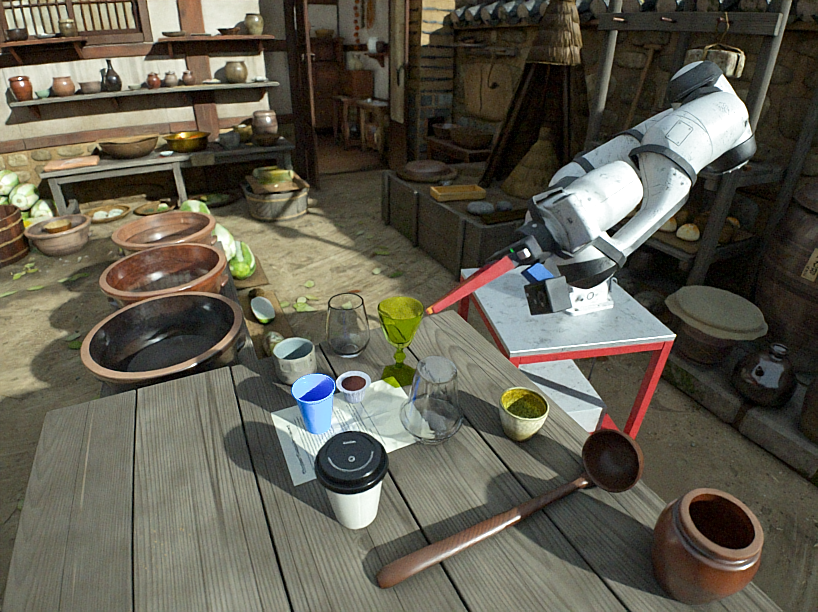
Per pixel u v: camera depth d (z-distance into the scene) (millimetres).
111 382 968
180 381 826
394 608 491
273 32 3642
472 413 776
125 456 664
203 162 3365
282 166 4066
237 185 4087
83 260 2678
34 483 605
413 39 3941
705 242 1719
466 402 800
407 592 508
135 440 695
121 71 3262
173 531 561
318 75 5981
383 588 508
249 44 3590
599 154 975
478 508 612
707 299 1659
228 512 592
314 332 2043
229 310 1255
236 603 486
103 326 1146
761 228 2081
